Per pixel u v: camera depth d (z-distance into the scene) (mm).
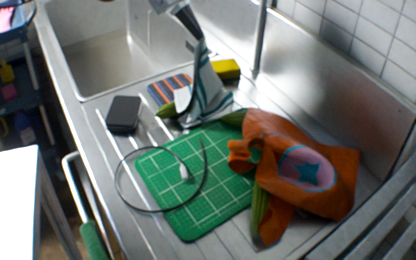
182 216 647
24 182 691
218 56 1098
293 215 667
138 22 1634
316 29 802
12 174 703
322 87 822
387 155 698
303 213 668
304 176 716
